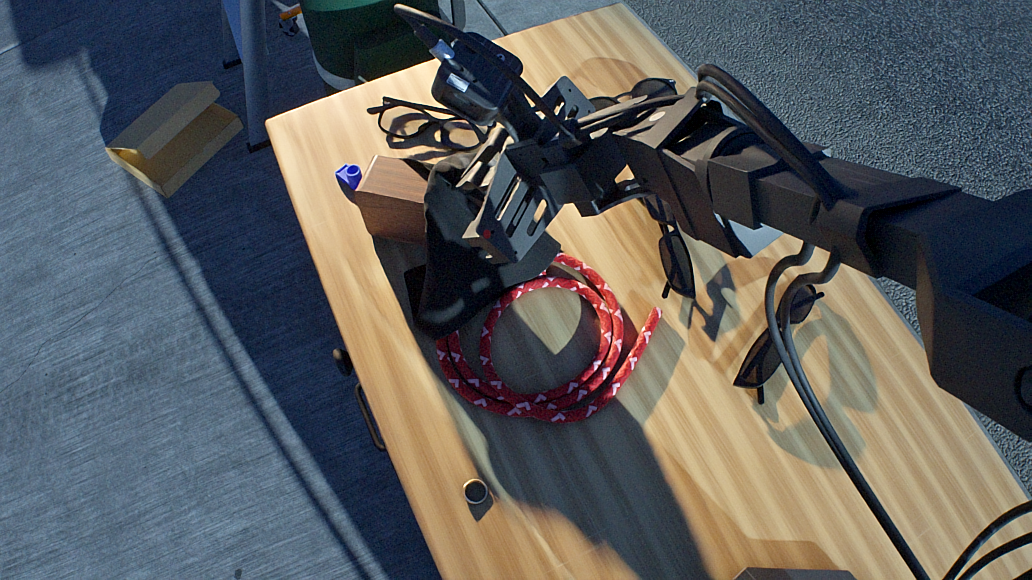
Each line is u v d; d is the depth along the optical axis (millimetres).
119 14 2315
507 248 466
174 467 1404
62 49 2229
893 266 204
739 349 584
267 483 1386
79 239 1744
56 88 2106
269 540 1323
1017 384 131
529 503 521
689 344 588
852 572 479
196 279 1661
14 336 1585
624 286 621
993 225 167
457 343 584
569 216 664
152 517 1344
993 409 138
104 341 1573
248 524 1340
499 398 559
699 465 532
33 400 1488
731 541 499
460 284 591
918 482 513
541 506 519
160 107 1860
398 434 552
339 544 1319
